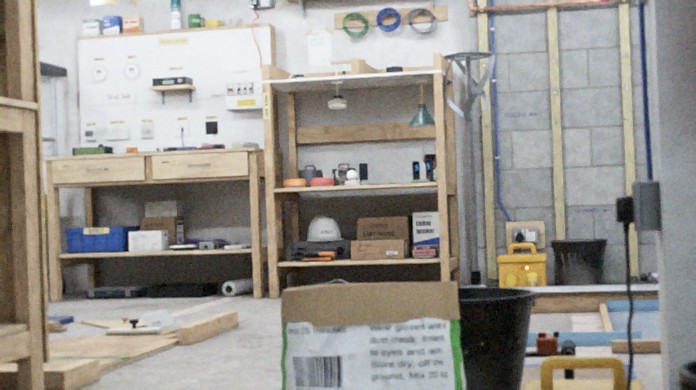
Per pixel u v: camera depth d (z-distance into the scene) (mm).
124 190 6934
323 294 1838
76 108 7002
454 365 1841
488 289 2442
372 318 1820
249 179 6263
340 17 6628
